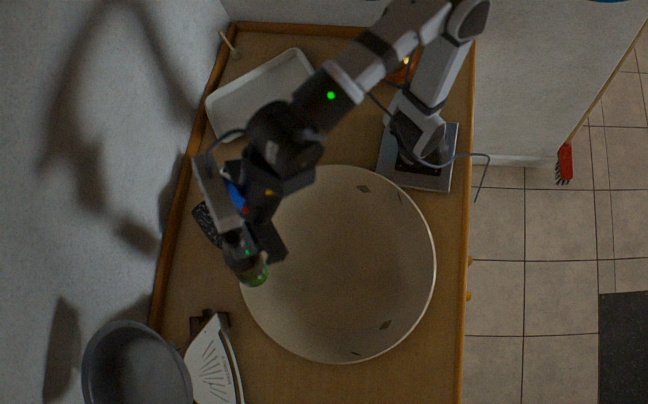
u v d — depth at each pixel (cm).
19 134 36.3
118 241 55.0
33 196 37.9
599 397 126.4
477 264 154.2
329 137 84.8
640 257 156.8
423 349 64.6
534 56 105.4
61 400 33.6
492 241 159.3
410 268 70.2
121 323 38.8
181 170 76.0
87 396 32.3
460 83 93.0
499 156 167.6
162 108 70.5
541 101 126.3
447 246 74.8
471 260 80.7
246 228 45.4
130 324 39.1
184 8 76.2
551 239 160.4
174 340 59.7
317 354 59.3
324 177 76.8
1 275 30.0
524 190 171.0
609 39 97.5
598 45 99.9
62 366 36.1
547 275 152.7
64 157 44.6
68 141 45.6
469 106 90.2
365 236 73.7
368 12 92.9
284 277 68.2
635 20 90.7
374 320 65.2
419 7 46.7
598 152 180.9
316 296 67.1
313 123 42.0
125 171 58.8
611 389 127.9
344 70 44.1
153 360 40.9
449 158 82.2
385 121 71.2
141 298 58.8
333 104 42.2
